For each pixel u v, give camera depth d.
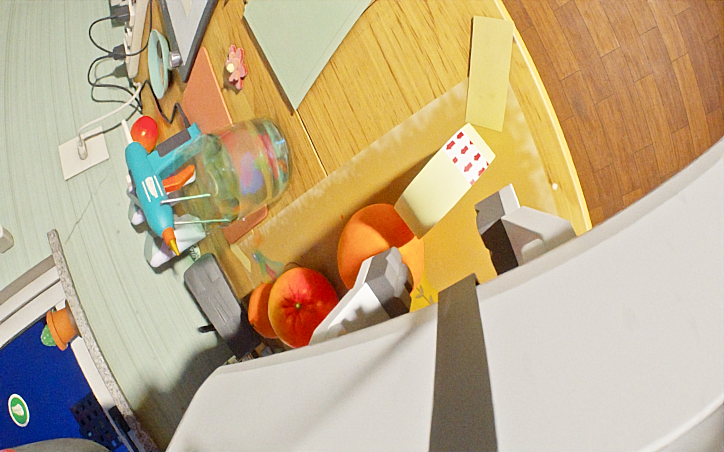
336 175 0.235
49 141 0.384
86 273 0.410
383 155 0.202
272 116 0.261
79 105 0.450
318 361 0.070
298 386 0.067
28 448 0.081
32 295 0.336
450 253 0.196
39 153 0.361
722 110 0.354
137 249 0.505
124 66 0.548
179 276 0.558
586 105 0.648
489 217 0.087
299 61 0.215
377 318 0.107
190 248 0.543
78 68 0.451
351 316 0.101
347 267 0.181
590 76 0.614
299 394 0.064
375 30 0.174
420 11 0.153
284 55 0.223
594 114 0.640
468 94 0.154
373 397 0.051
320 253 0.283
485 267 0.183
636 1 0.452
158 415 0.434
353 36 0.184
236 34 0.256
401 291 0.109
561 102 0.691
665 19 0.410
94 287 0.416
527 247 0.064
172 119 0.420
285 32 0.214
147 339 0.471
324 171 0.244
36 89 0.358
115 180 0.497
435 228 0.197
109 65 0.517
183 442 0.074
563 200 0.140
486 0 0.129
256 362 0.090
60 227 0.383
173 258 0.558
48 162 0.378
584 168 0.704
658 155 0.542
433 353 0.050
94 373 0.414
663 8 0.402
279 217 0.306
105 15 0.514
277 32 0.219
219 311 0.416
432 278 0.212
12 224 0.290
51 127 0.390
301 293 0.249
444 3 0.143
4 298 0.265
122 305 0.452
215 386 0.093
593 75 0.608
